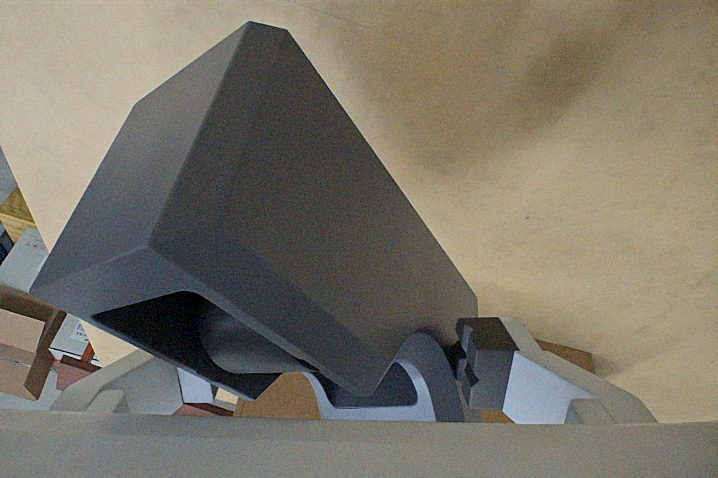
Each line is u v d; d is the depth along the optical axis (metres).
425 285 0.112
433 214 0.210
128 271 0.061
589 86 0.145
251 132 0.067
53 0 0.157
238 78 0.073
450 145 0.176
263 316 0.068
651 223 0.187
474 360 0.102
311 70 0.086
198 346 0.098
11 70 0.187
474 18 0.135
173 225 0.057
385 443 0.065
